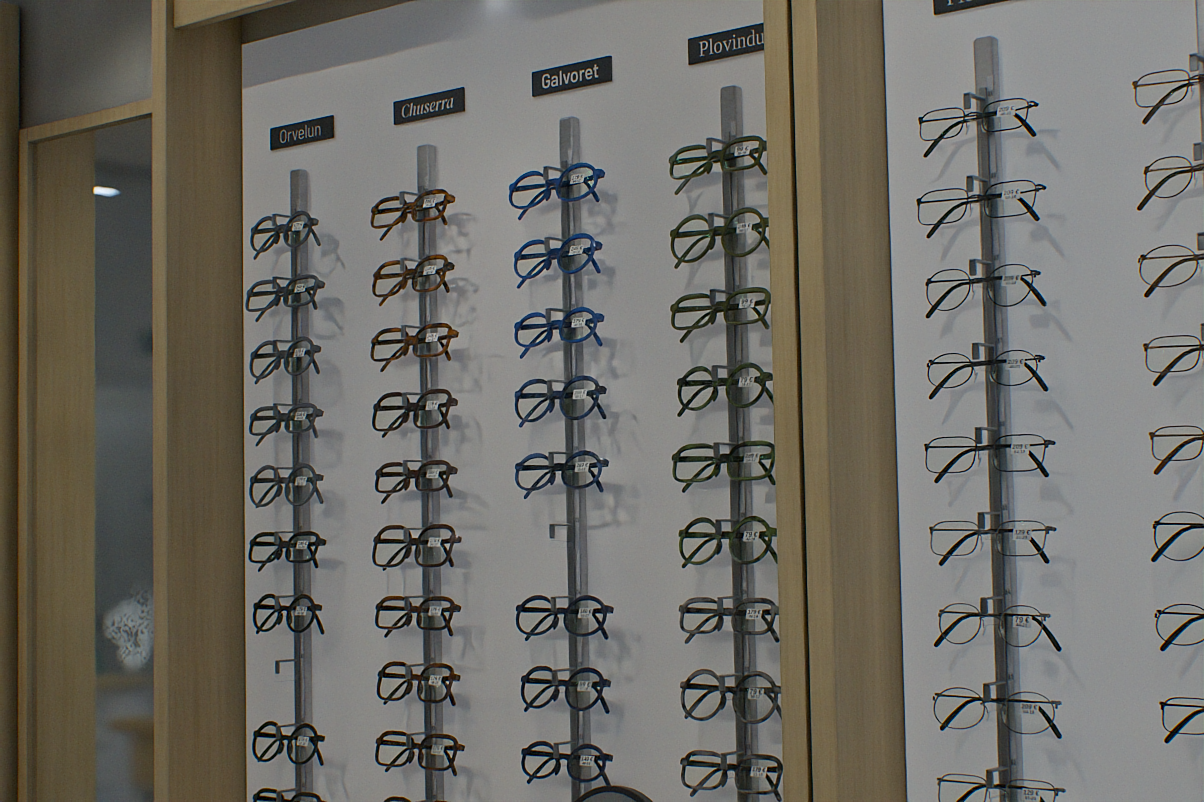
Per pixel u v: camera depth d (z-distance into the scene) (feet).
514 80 7.810
